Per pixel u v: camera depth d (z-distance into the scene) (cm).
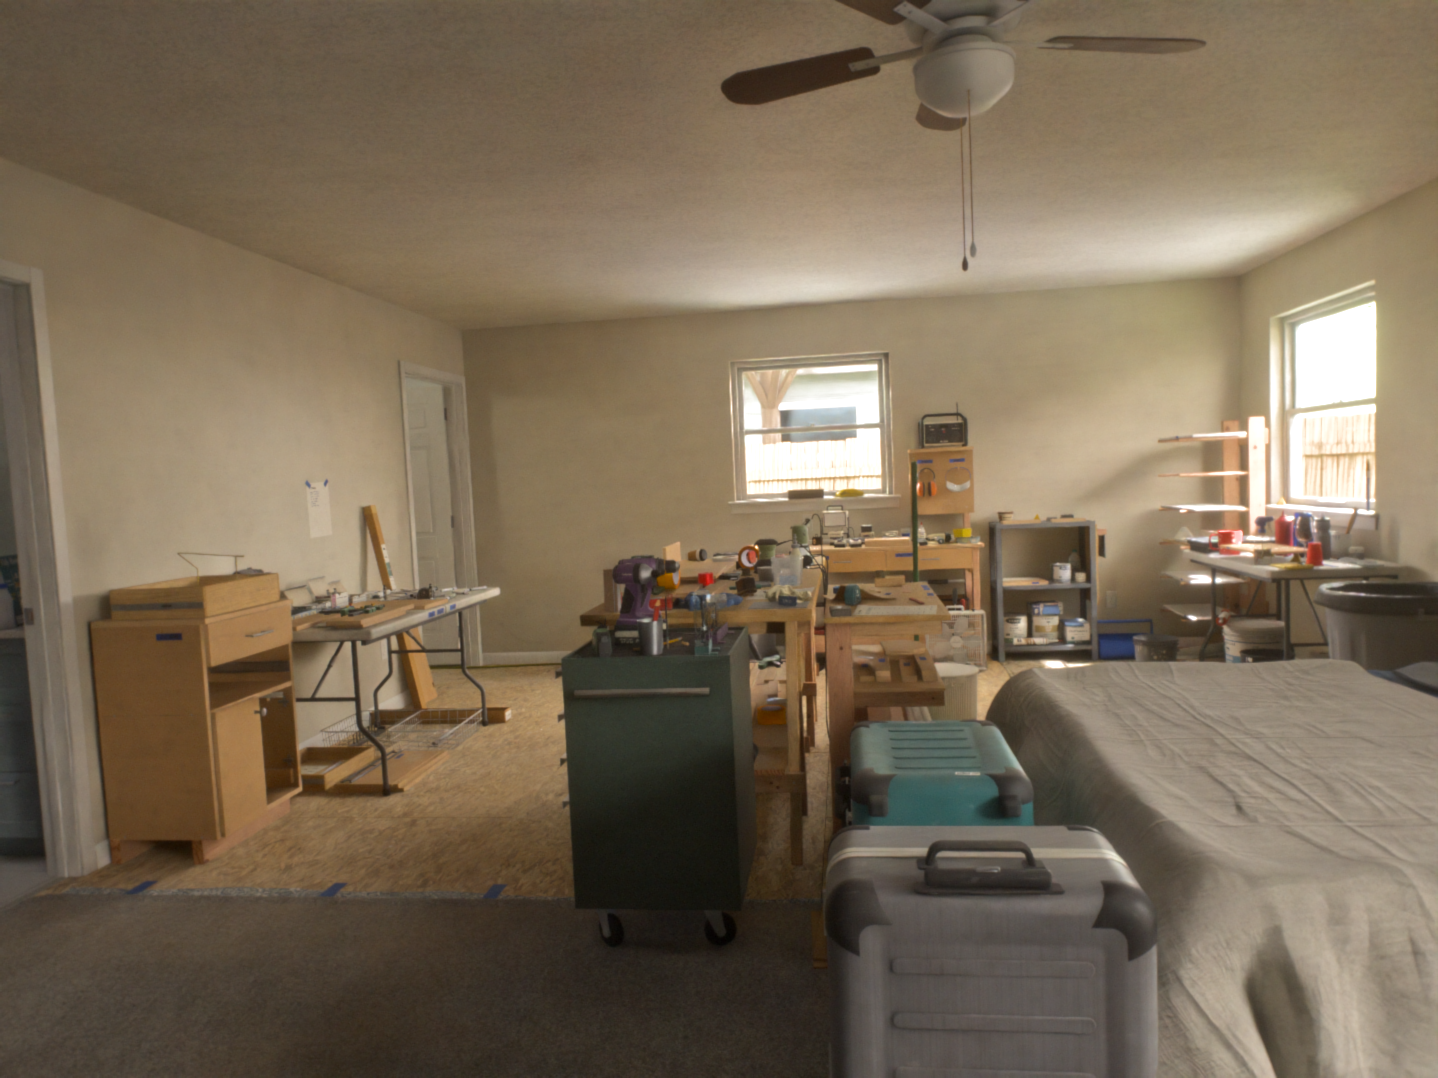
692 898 268.3
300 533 495.7
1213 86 311.9
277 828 388.9
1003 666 636.3
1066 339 661.8
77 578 351.2
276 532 474.9
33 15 232.8
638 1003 245.8
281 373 484.1
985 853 148.2
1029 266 582.3
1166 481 660.0
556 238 465.1
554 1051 226.7
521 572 724.2
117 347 374.8
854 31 261.3
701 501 702.6
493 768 458.5
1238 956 136.3
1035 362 665.5
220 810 353.1
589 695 261.5
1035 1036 135.5
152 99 284.2
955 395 674.1
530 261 510.0
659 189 394.6
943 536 650.0
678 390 699.0
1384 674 274.8
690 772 265.8
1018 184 410.9
